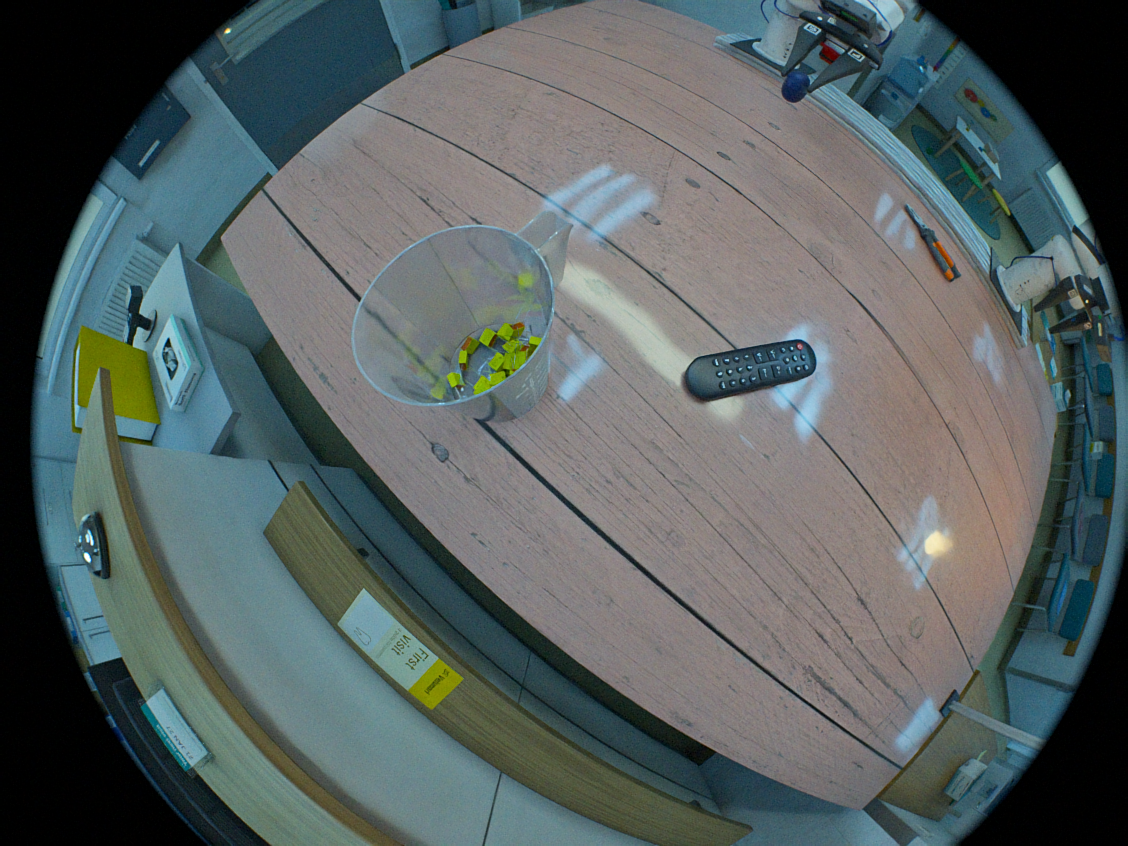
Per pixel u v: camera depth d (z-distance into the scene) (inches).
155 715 4.55
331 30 28.86
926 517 18.85
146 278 35.23
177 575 11.49
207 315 35.52
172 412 21.17
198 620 11.10
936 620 18.17
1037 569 50.92
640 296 19.51
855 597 18.30
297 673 15.25
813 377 19.39
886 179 21.59
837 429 19.16
